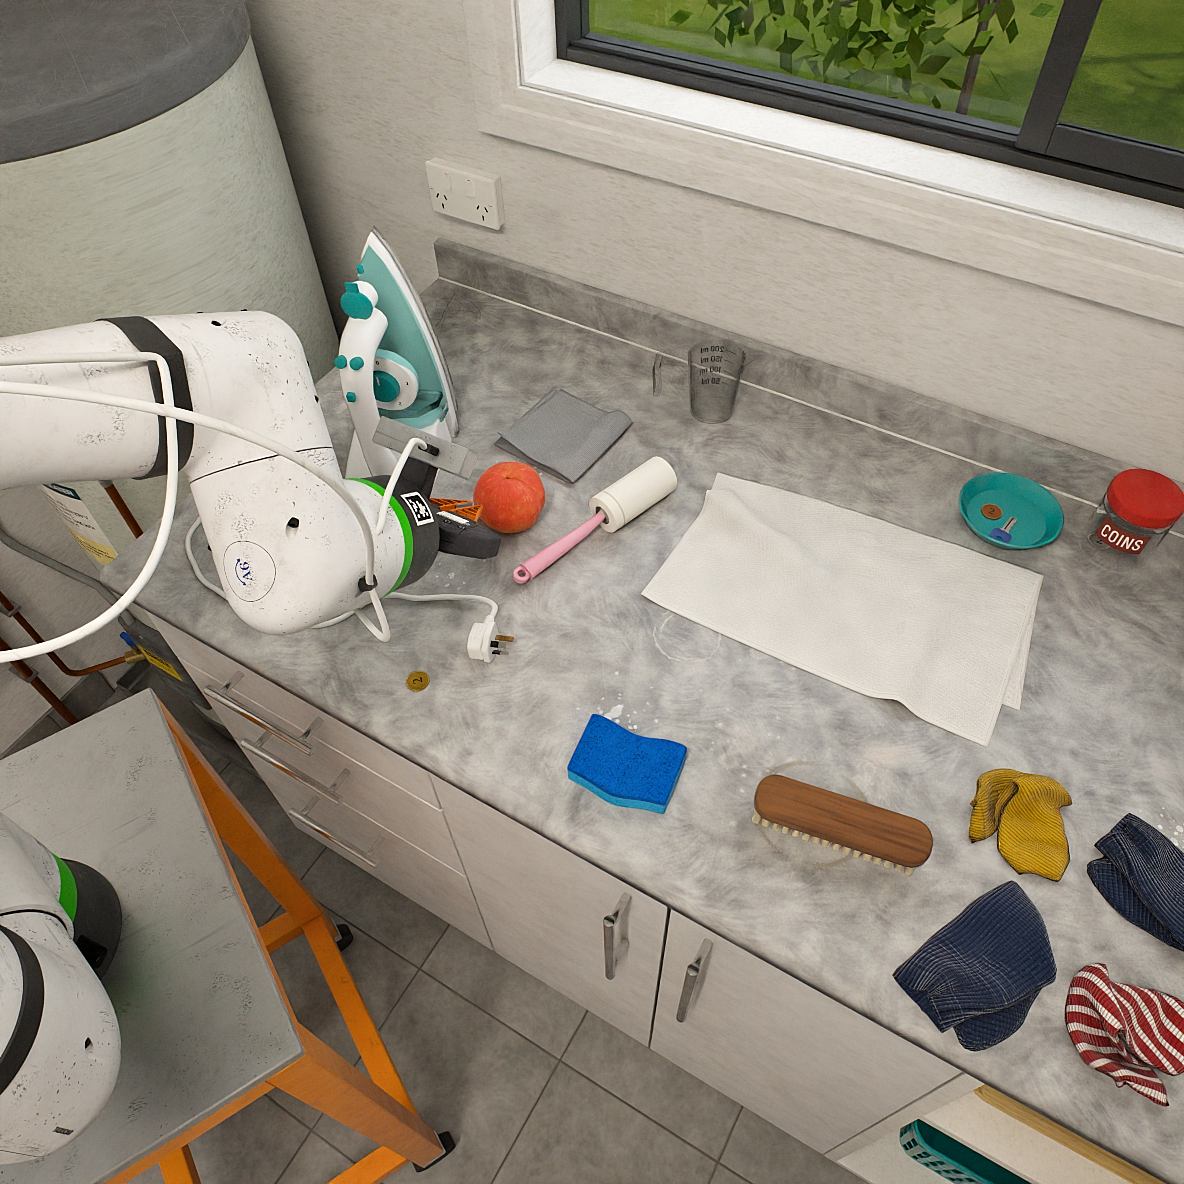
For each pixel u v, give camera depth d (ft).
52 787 2.987
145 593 3.385
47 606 5.810
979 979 2.422
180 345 1.884
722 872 2.688
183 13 3.228
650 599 3.296
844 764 2.893
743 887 2.659
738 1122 4.839
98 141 3.043
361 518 1.788
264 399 2.003
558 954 4.238
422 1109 4.909
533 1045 5.096
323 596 2.078
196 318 1.973
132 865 2.818
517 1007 5.222
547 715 3.027
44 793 2.974
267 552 2.016
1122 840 2.649
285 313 4.059
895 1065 2.878
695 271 3.842
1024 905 2.530
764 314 3.815
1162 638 3.157
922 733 2.954
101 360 1.712
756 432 3.839
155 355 1.806
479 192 4.048
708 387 4.023
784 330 3.820
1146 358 3.113
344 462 3.784
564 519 3.561
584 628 3.240
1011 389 3.466
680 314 4.048
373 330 3.187
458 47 3.658
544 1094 4.943
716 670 3.120
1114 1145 2.252
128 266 3.373
